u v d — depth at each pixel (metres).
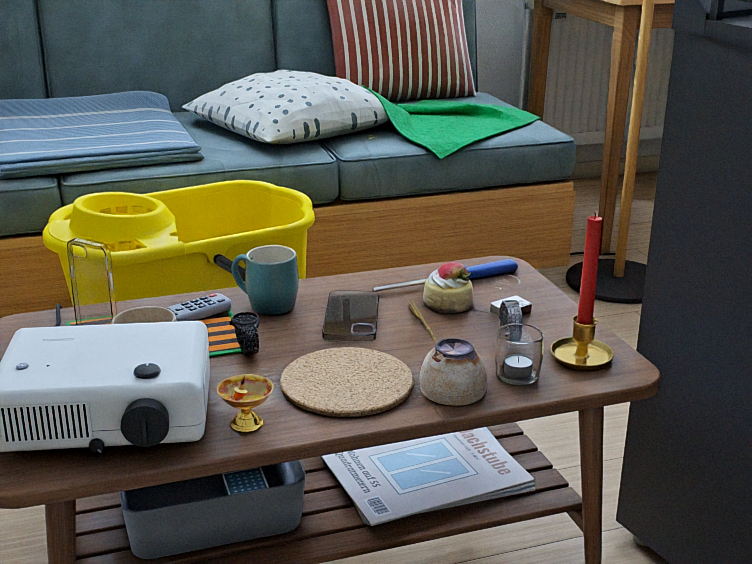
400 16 2.773
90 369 1.200
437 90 2.860
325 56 2.886
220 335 1.484
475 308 1.585
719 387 1.457
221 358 1.425
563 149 2.514
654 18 2.691
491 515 1.502
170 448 1.211
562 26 3.274
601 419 1.423
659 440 1.591
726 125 1.355
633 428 1.641
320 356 1.411
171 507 1.370
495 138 2.499
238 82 2.535
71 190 2.171
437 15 2.816
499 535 1.729
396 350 1.451
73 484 1.143
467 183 2.465
